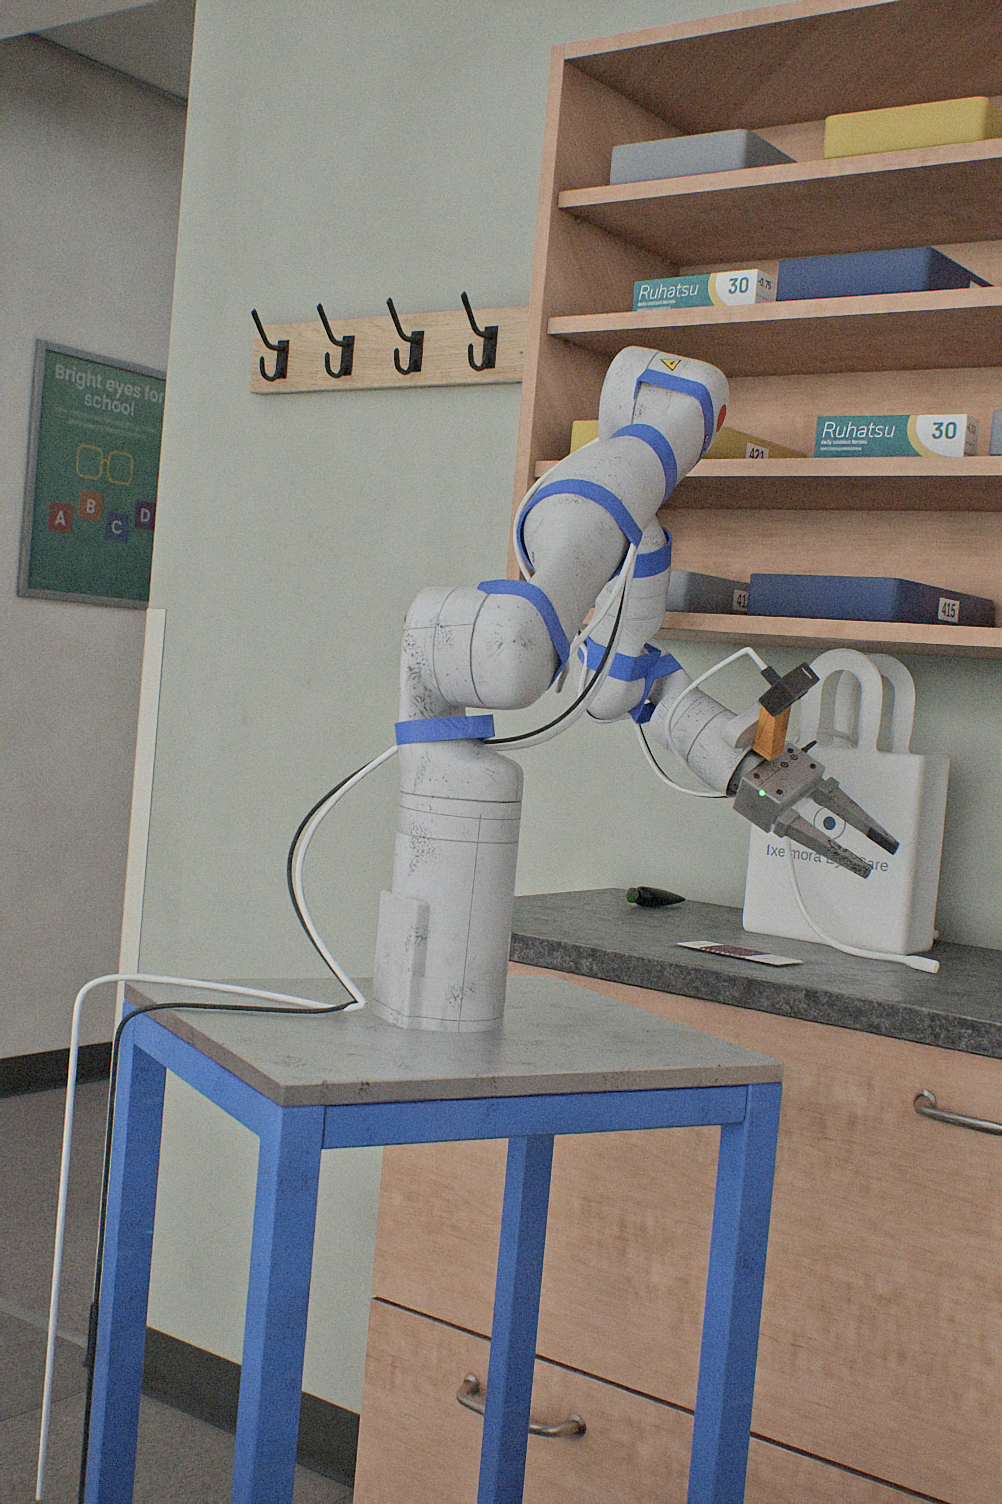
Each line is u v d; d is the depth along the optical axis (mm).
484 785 1249
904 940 1760
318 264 2495
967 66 1806
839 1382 1518
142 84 4350
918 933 1790
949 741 1923
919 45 1760
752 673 2069
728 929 1864
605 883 2186
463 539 2330
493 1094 1131
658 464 1450
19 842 4276
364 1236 2408
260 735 2545
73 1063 1335
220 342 2610
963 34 1723
